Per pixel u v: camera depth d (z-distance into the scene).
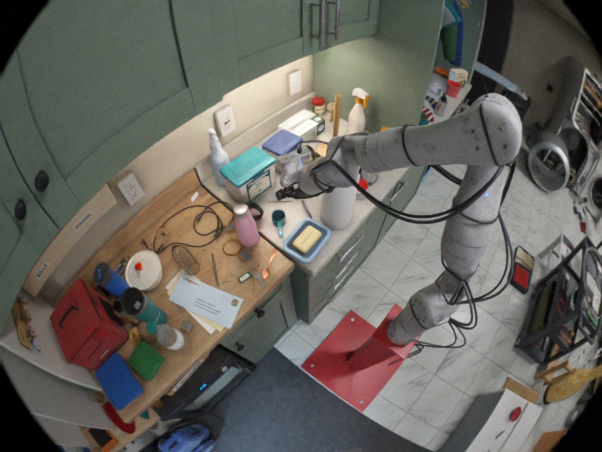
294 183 0.718
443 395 1.326
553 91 2.271
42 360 0.351
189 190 1.077
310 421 1.298
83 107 0.297
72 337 0.534
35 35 0.101
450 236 0.430
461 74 1.575
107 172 0.402
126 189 0.807
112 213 0.825
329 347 1.565
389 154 0.425
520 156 2.658
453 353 1.491
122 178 0.785
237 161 0.989
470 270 0.446
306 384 1.441
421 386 1.386
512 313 1.594
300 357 1.542
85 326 0.566
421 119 1.259
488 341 1.501
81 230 0.659
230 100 1.003
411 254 1.936
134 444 0.980
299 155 0.690
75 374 0.509
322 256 0.924
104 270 0.667
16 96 0.136
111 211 0.817
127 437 0.766
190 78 0.440
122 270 0.879
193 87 0.458
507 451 0.642
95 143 0.356
